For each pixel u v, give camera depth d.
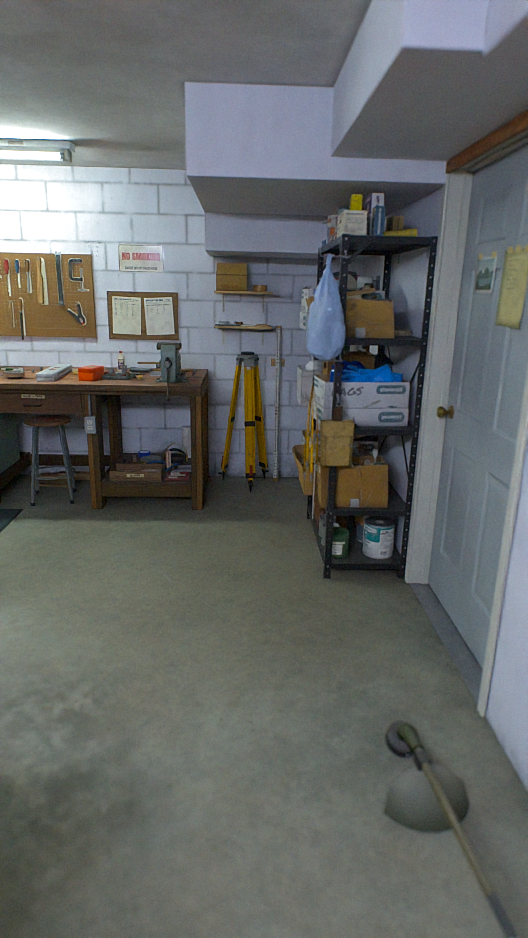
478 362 2.504
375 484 3.089
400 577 3.208
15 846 1.625
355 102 1.979
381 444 3.792
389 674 2.397
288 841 1.658
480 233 2.509
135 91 2.582
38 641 2.567
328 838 1.670
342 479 3.072
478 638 2.472
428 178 2.593
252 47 2.089
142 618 2.765
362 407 2.994
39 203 4.265
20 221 4.294
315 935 1.417
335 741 2.032
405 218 3.305
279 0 1.748
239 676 2.364
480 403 2.483
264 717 2.139
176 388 3.790
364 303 2.814
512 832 1.701
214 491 4.536
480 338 2.485
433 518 3.033
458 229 2.645
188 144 2.518
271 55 2.156
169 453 4.362
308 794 1.815
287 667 2.427
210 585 3.088
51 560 3.331
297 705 2.205
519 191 2.141
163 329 4.542
